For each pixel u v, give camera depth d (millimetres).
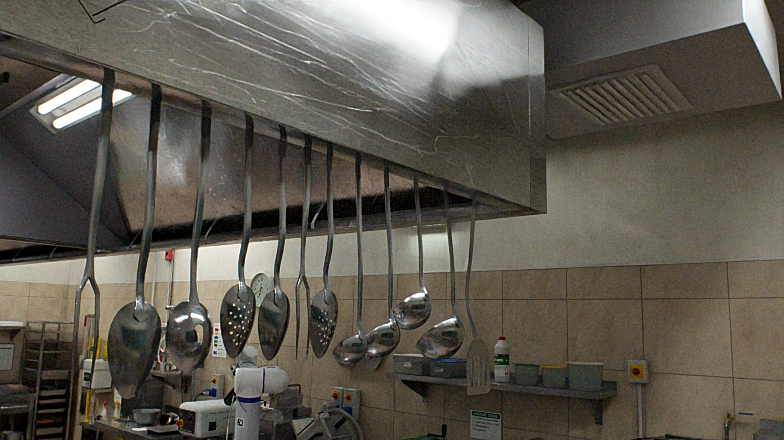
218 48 782
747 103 1893
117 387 710
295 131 884
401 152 1063
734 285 2806
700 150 2998
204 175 821
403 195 1697
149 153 763
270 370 3225
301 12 904
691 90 1806
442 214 1597
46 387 7252
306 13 912
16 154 2498
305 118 892
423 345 1197
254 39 830
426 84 1141
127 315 716
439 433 3742
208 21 774
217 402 4630
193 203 2238
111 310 6780
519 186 1395
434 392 3811
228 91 789
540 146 1499
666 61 1613
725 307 2817
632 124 2134
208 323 790
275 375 3205
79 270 7510
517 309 3522
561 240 3415
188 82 744
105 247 2744
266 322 875
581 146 3417
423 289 1149
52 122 2134
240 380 3147
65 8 633
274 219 2089
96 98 1935
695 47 1525
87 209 2695
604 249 3246
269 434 3991
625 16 1580
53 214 2595
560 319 3342
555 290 3386
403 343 4027
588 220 3328
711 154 2962
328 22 947
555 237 3441
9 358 7042
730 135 2917
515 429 3419
